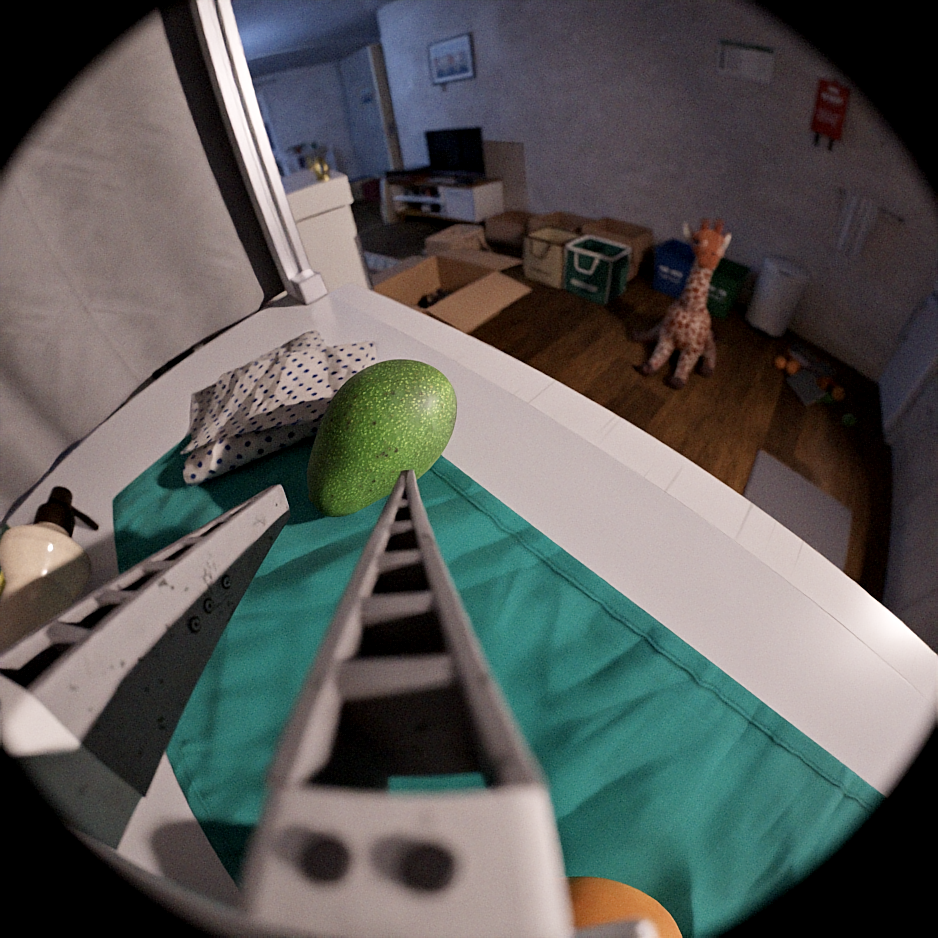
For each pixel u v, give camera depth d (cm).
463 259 183.6
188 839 7.8
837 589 12.0
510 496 17.8
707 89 109.7
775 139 104.0
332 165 433.7
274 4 114.2
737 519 15.6
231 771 10.2
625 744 10.3
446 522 17.2
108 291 24.0
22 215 12.8
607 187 202.0
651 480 17.7
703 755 9.3
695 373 147.4
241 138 21.5
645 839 7.7
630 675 11.9
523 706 11.8
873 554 81.0
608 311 184.0
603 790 9.3
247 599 15.4
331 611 14.9
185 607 5.9
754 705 9.9
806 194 111.2
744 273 168.9
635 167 177.5
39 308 18.0
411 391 14.9
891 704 7.3
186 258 27.7
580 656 12.7
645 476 17.9
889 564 75.8
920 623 43.8
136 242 23.4
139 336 29.0
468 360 25.3
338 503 15.5
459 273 189.6
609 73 138.4
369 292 34.6
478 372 24.4
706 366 141.5
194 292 30.6
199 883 6.4
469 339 27.0
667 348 146.6
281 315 34.0
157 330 30.2
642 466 18.3
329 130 405.1
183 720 11.5
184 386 28.7
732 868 5.8
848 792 5.8
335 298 34.3
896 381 105.4
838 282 125.3
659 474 17.9
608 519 16.4
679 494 17.0
